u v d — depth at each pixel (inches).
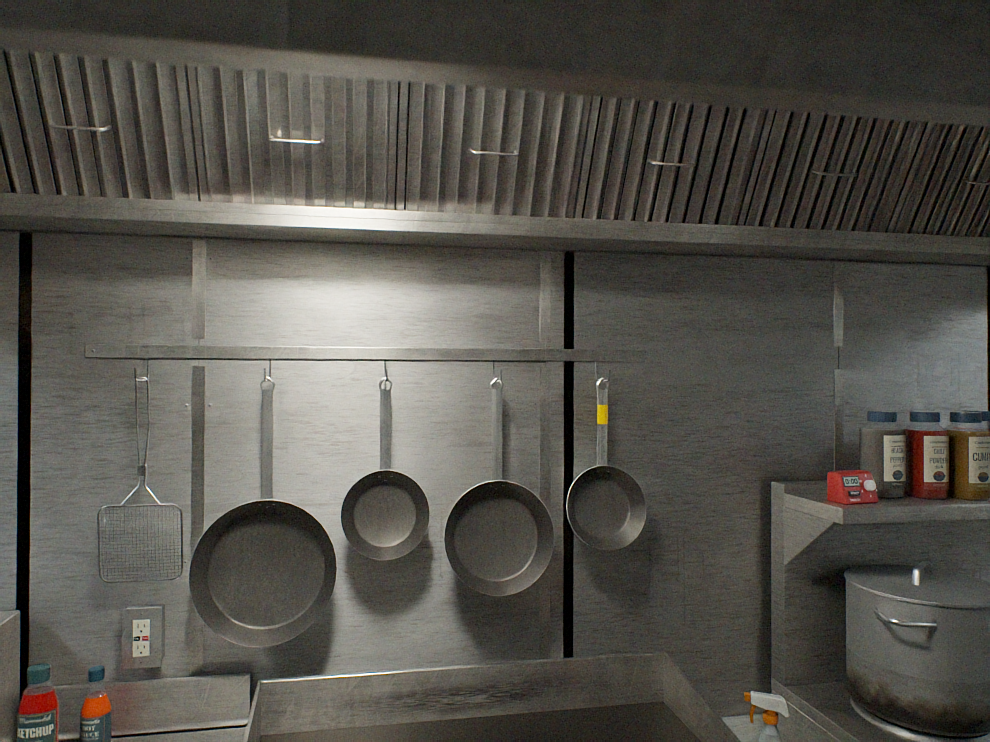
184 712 60.31
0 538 59.26
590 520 66.55
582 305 68.57
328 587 61.21
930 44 31.87
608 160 62.28
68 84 52.13
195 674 61.88
